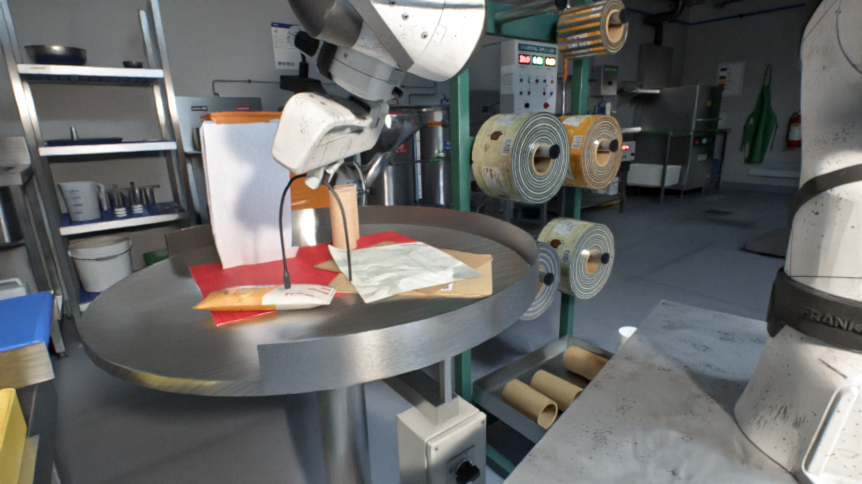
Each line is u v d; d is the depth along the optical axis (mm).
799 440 332
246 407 1734
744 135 6177
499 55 4346
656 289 2802
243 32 2917
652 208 5255
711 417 402
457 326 540
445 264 835
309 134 453
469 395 1468
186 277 828
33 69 1967
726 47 6206
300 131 455
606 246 1514
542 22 1351
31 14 2294
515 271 812
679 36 6430
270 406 1736
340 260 871
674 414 407
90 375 1990
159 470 1426
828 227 312
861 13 274
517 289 625
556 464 352
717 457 355
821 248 317
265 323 626
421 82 3847
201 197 2951
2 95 2285
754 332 556
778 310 354
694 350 517
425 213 1186
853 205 296
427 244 1007
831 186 308
